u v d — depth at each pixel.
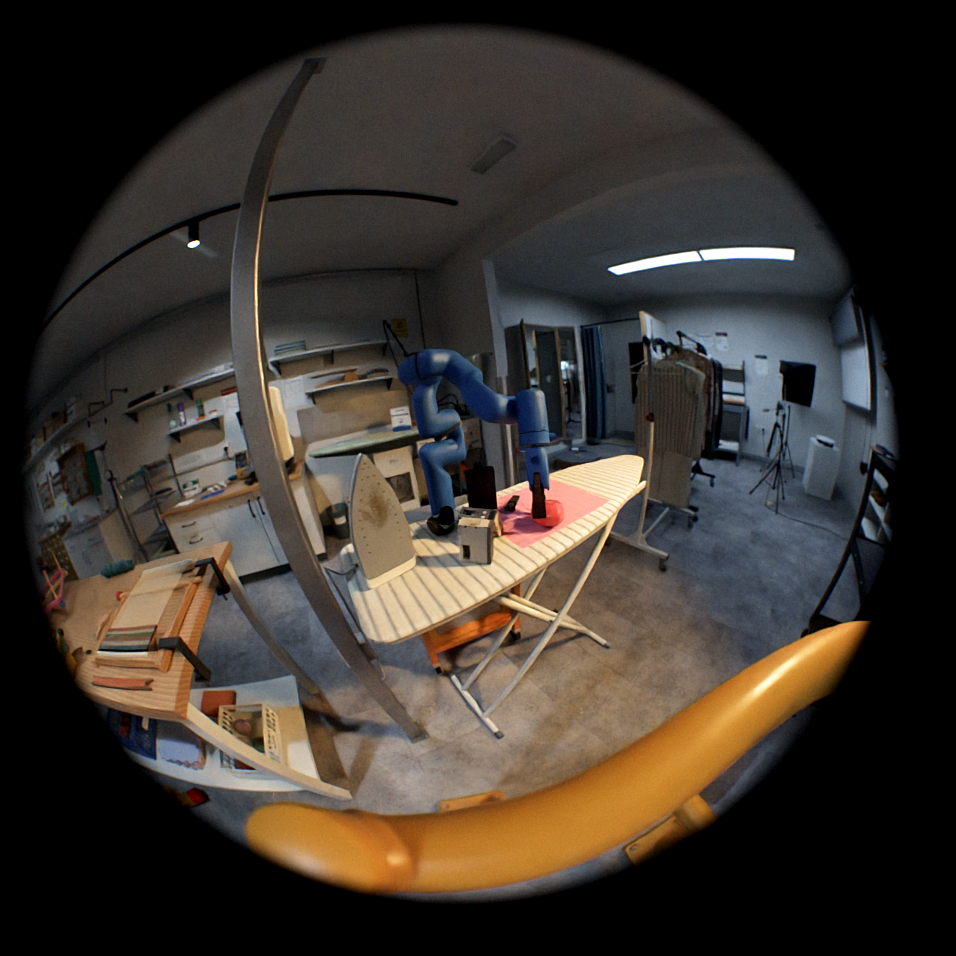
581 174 0.840
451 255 2.166
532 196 1.192
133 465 1.306
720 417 1.886
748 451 2.566
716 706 0.065
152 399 1.242
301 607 1.483
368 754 0.598
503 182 1.072
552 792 0.065
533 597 1.453
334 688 0.919
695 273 1.921
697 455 1.396
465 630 1.059
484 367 2.266
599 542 0.823
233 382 1.827
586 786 0.060
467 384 0.672
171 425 1.446
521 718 0.748
